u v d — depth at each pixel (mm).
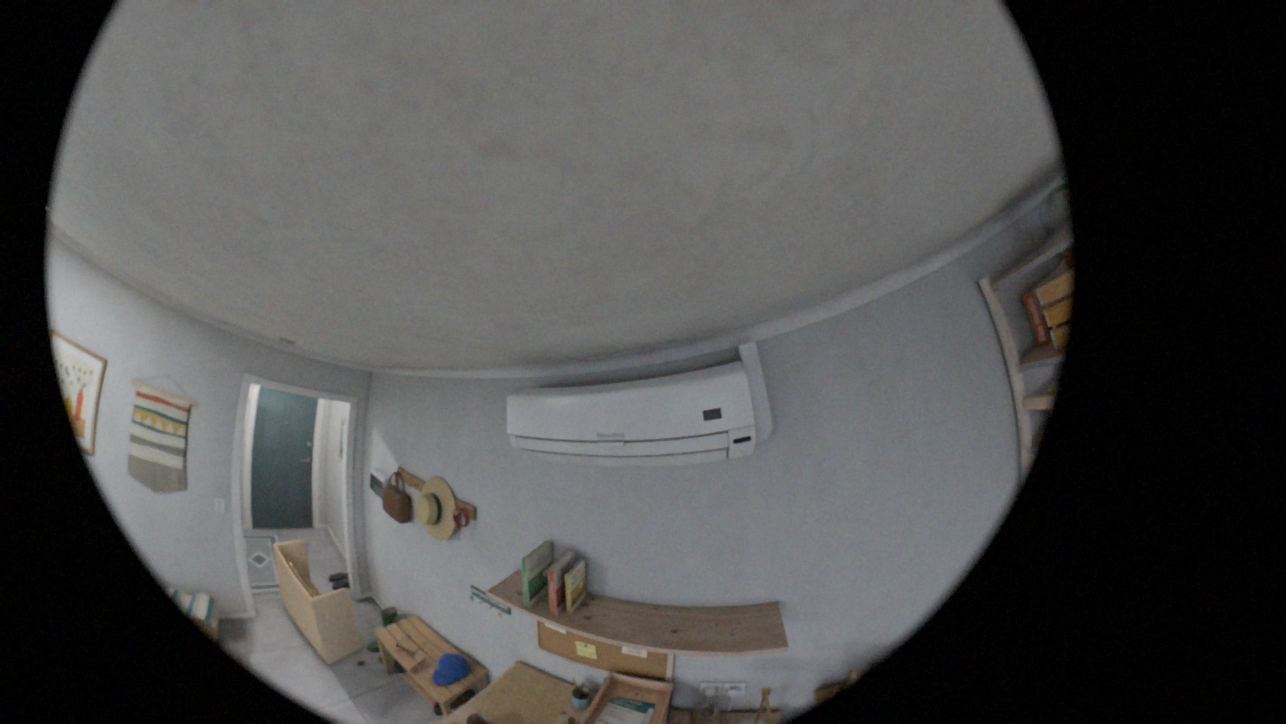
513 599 418
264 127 79
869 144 97
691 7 63
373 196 149
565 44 82
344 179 131
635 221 192
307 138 97
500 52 83
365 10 54
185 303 529
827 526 245
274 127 82
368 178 134
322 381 1438
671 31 74
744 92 93
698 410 519
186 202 90
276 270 233
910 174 105
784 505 367
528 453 743
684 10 65
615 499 641
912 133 71
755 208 176
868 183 131
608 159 139
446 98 99
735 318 541
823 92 79
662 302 372
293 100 75
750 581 268
